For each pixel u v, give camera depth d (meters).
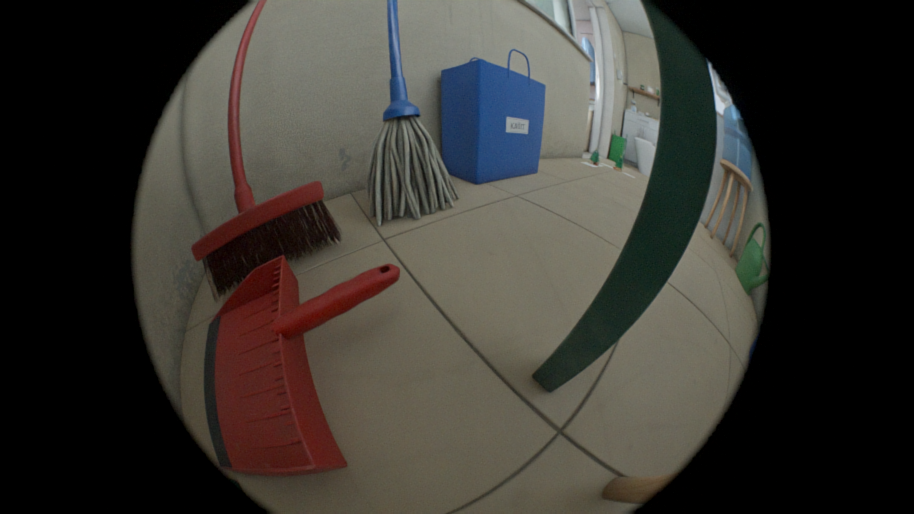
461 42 0.405
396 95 0.278
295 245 0.236
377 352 0.162
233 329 0.139
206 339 0.107
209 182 0.204
